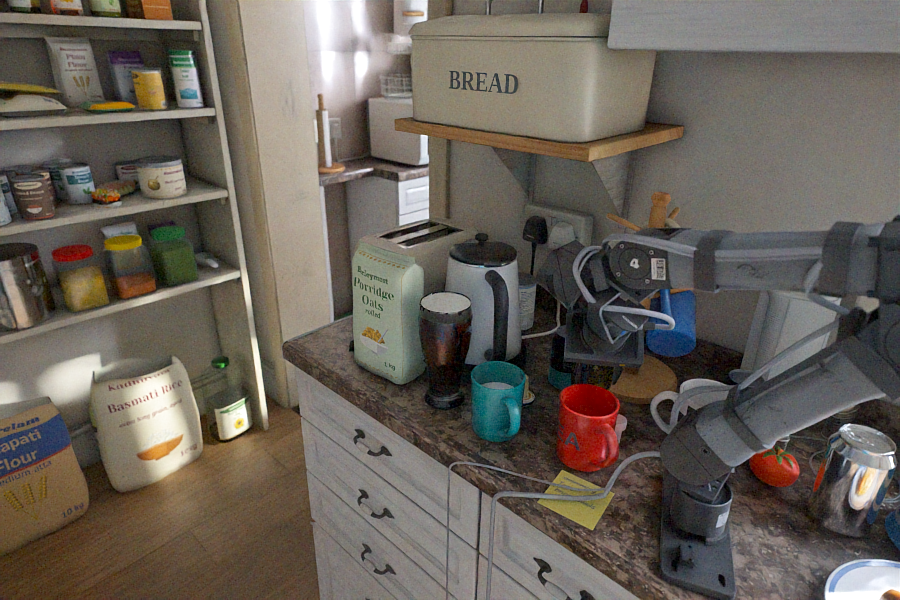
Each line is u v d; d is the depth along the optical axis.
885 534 0.707
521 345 1.054
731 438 0.607
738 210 0.950
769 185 0.908
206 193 1.844
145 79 1.642
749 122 0.902
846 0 0.533
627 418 0.907
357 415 1.042
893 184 0.804
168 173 1.749
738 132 0.917
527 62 0.798
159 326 2.159
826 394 0.536
